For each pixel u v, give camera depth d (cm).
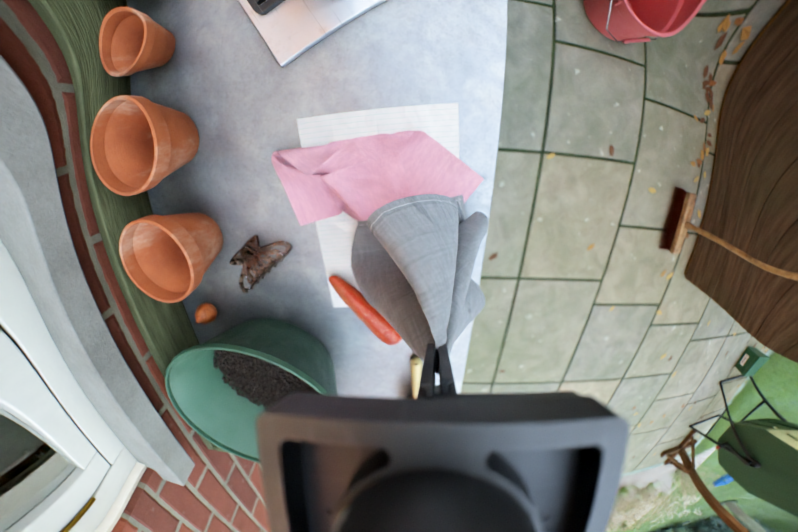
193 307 51.2
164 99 34.2
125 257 34.5
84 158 28.5
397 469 6.9
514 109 105.3
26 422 23.5
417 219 20.0
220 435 50.7
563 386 174.9
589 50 91.1
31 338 24.5
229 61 32.2
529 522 5.7
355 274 39.9
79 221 30.7
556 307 146.9
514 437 6.6
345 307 49.3
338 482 8.5
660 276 134.8
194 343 54.1
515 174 117.2
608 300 143.6
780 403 196.4
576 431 6.3
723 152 93.5
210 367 51.4
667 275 134.5
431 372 10.9
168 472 41.5
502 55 31.0
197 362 47.2
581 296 143.1
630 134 104.8
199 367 48.5
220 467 63.5
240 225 43.1
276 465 7.4
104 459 34.1
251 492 77.0
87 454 30.6
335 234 43.2
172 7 27.5
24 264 22.4
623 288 139.7
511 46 94.2
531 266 136.7
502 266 137.5
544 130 108.5
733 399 191.3
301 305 49.6
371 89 33.8
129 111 28.8
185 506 48.1
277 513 7.4
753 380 168.3
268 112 35.4
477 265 44.5
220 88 33.8
